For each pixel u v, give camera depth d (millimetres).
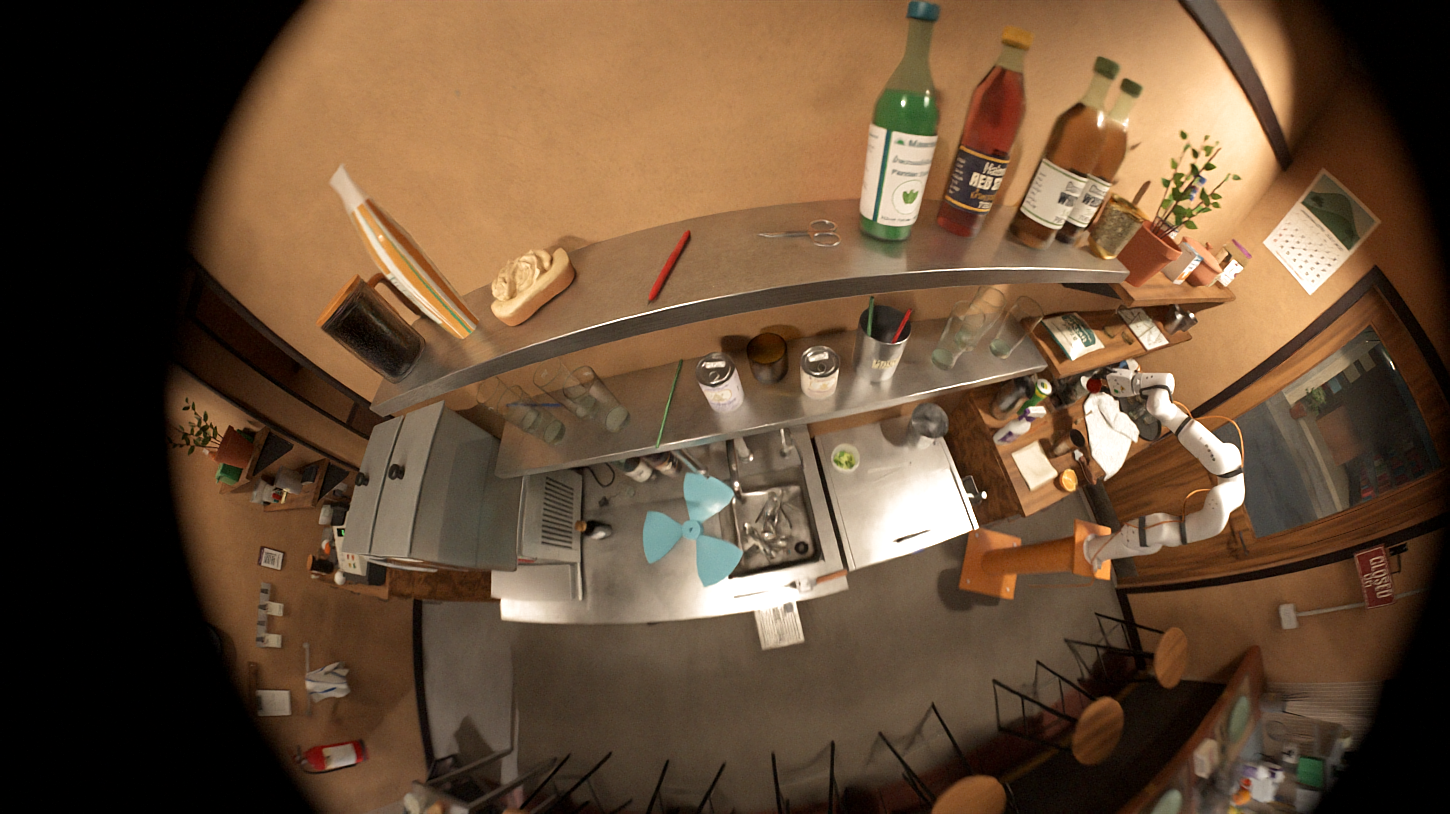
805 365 562
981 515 1170
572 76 185
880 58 251
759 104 283
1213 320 773
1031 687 1163
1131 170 391
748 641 1376
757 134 316
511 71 147
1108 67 158
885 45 237
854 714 1171
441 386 257
